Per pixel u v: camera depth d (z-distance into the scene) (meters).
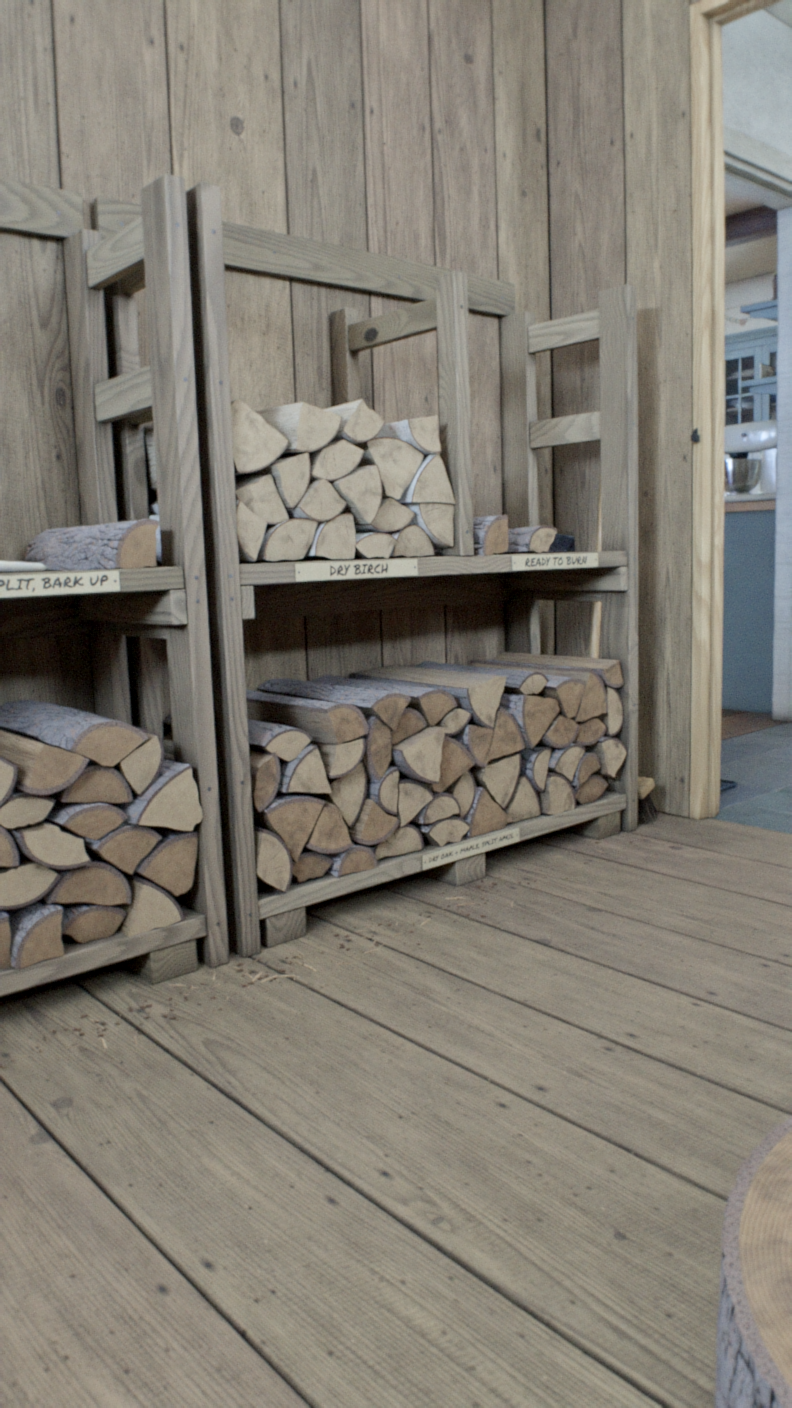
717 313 2.510
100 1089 1.400
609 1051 1.464
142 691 2.037
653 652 2.733
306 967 1.808
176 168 2.074
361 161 2.378
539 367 2.843
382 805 2.060
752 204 5.508
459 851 2.201
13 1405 0.856
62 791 1.629
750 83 3.413
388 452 2.000
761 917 1.970
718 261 2.494
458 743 2.171
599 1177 1.164
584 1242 1.052
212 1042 1.532
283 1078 1.418
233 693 1.787
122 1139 1.274
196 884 1.815
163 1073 1.442
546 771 2.386
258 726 1.949
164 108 2.042
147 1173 1.200
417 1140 1.254
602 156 2.650
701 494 2.559
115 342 1.948
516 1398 0.852
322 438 1.870
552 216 2.803
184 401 1.671
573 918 2.003
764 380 4.160
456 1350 0.909
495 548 2.194
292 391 2.315
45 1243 1.072
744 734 3.898
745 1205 0.570
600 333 2.472
